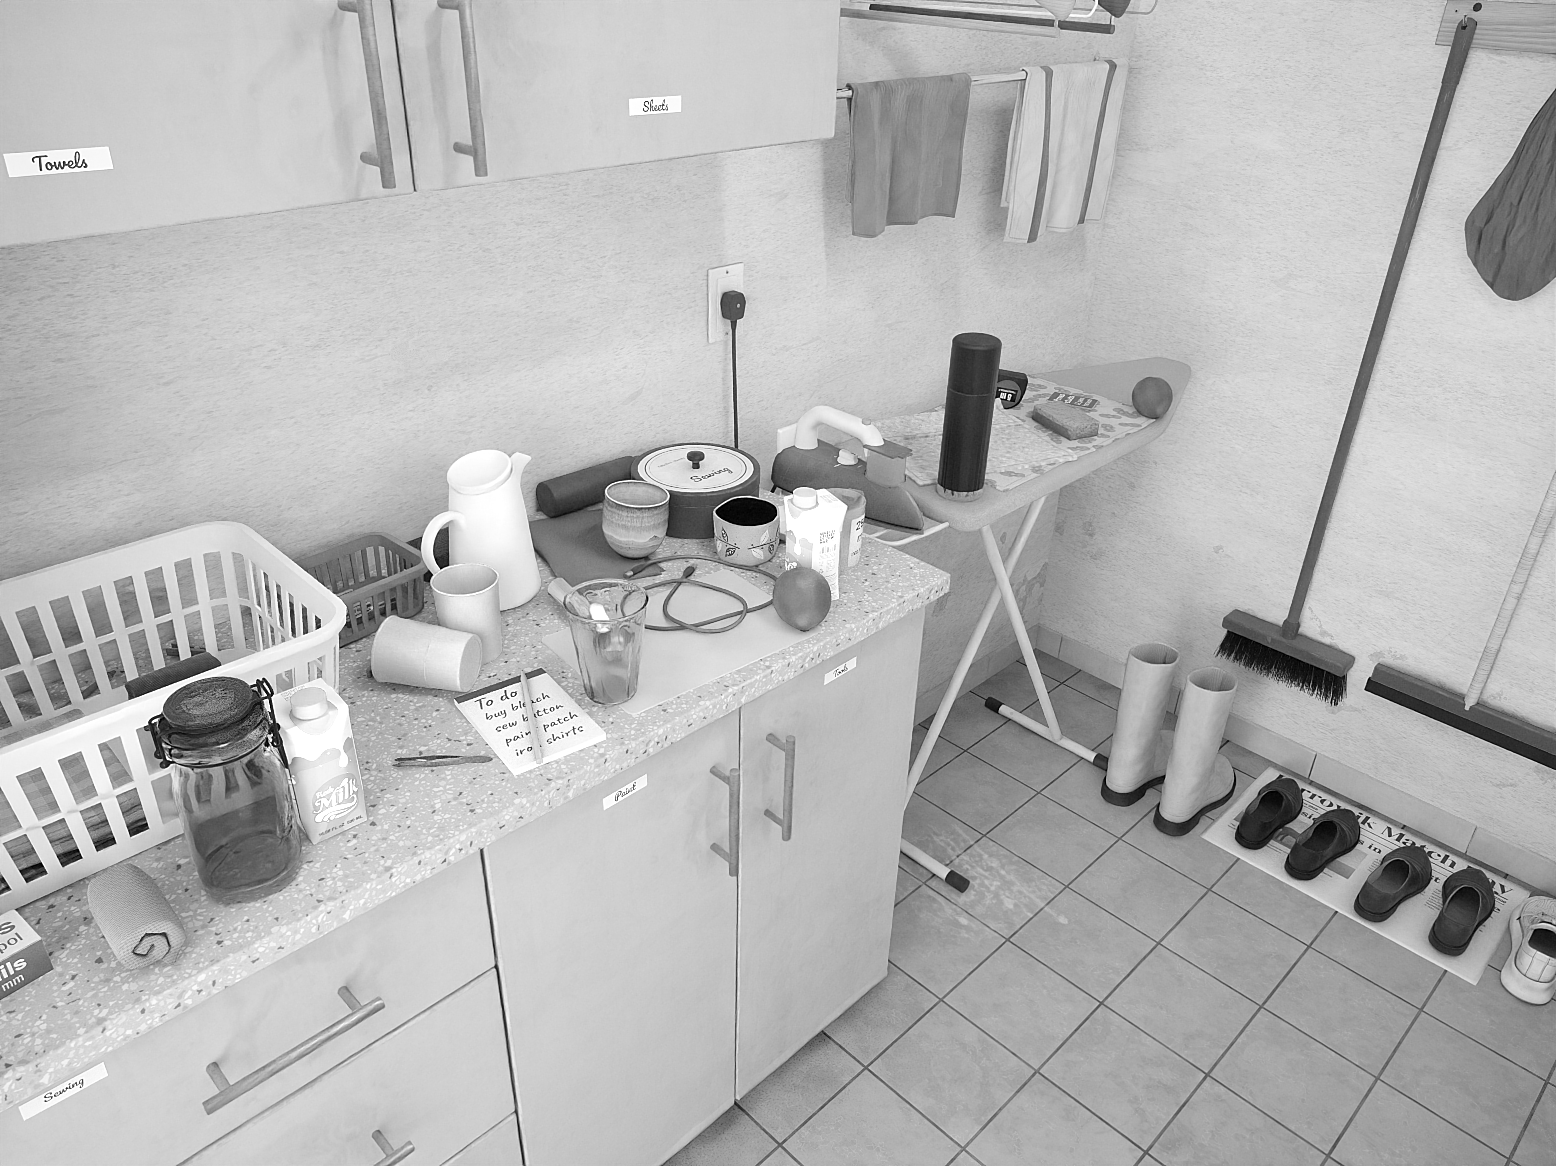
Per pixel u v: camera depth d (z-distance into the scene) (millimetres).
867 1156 1746
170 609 1231
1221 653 2564
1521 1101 1861
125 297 1176
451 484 1353
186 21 870
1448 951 2117
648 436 1765
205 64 890
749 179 1717
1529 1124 1825
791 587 1359
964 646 2750
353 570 1432
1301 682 2443
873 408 2145
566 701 1244
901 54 1848
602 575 1498
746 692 1304
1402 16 1964
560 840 1205
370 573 1491
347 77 969
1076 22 1448
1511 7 1839
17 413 1146
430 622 1391
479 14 1030
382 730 1204
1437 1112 1839
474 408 1524
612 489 1526
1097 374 2316
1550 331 1964
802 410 2002
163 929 906
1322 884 2279
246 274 1253
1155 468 2594
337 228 1305
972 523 1740
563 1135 1414
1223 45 2186
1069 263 2444
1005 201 2072
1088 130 2125
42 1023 876
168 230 1181
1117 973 2069
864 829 1673
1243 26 2150
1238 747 2661
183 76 882
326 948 1033
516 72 1076
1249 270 2294
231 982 945
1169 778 2344
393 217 1347
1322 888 2270
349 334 1362
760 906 1545
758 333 1853
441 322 1442
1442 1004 2028
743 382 1870
